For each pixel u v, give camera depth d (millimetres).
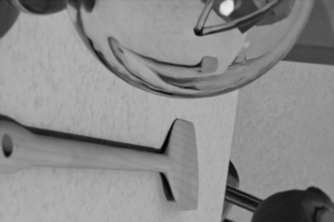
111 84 425
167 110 521
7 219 332
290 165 2163
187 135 557
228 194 1102
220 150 667
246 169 2192
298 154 2161
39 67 345
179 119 545
